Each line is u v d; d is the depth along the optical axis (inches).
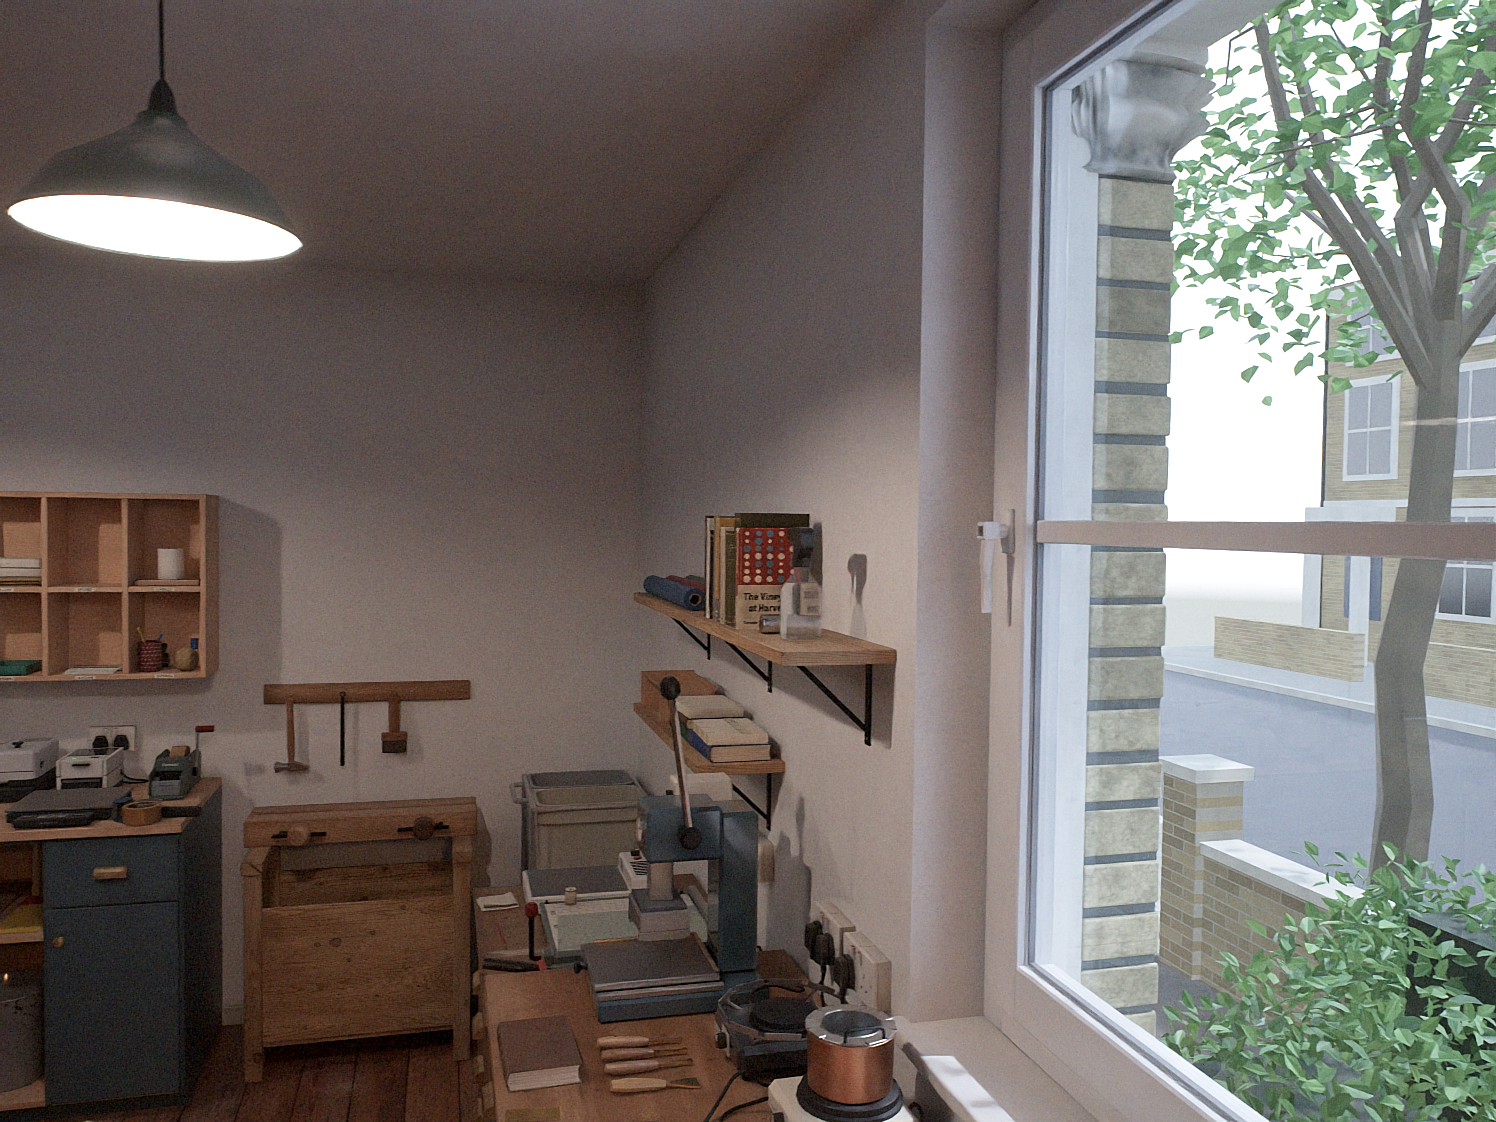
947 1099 63.38
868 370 79.01
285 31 81.98
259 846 147.86
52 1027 130.66
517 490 166.71
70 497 144.00
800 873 93.63
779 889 99.48
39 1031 135.65
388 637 162.77
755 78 89.77
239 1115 134.55
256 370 157.11
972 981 72.60
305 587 159.69
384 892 161.52
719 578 91.82
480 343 164.67
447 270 160.78
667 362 150.89
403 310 161.80
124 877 131.16
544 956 97.84
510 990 87.12
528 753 168.39
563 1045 75.24
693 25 80.28
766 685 103.77
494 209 128.76
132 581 148.09
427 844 165.12
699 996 83.19
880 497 76.73
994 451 71.75
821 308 88.97
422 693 163.55
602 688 170.89
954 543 71.26
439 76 90.09
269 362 157.50
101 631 152.96
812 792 90.67
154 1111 135.17
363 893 160.79
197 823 141.88
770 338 102.95
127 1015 132.65
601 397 169.39
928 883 71.59
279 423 158.10
